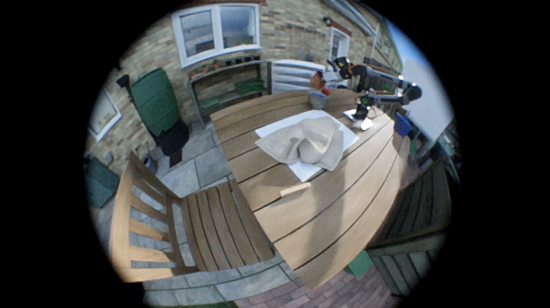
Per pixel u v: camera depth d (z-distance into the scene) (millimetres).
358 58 2014
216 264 394
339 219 259
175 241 342
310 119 457
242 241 472
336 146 391
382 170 335
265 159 363
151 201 954
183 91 1261
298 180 324
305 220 265
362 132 452
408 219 447
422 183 520
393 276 315
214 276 620
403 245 291
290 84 1267
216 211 548
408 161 1287
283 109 520
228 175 1189
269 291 575
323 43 1465
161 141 1154
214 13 438
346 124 476
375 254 540
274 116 486
